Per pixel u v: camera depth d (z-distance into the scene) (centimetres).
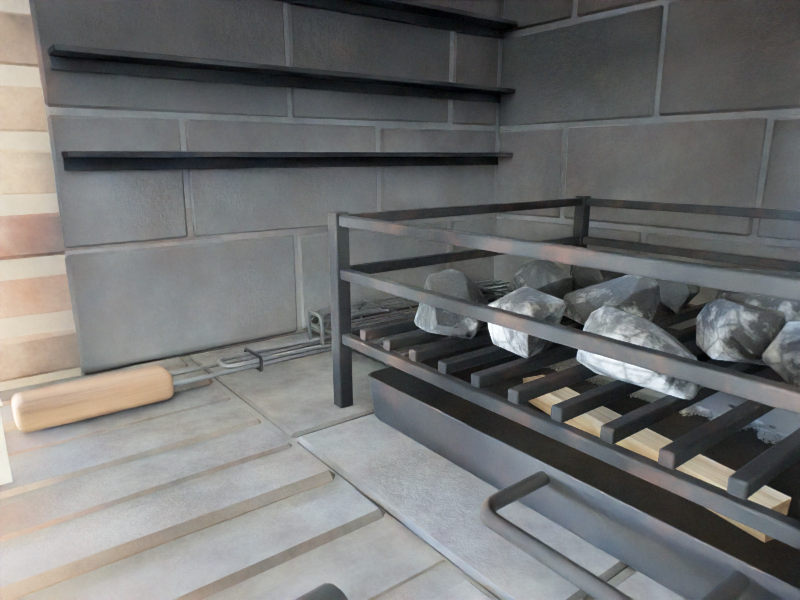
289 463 38.3
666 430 42.9
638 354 25.6
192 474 37.5
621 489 35.3
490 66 76.9
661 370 24.9
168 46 53.1
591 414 40.8
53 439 42.4
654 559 27.3
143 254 55.0
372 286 41.2
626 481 36.2
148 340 56.8
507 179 80.1
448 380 36.2
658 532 26.7
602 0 65.4
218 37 55.6
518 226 79.8
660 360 24.9
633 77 63.8
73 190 50.6
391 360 40.7
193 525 32.2
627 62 64.1
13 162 48.0
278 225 62.8
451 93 73.2
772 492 31.1
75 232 51.3
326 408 47.2
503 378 35.8
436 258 50.4
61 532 31.3
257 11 57.3
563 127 72.2
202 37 54.7
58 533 31.2
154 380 46.8
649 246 56.4
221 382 53.3
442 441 38.6
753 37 54.3
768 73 53.7
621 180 66.8
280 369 55.9
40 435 43.0
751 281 21.6
